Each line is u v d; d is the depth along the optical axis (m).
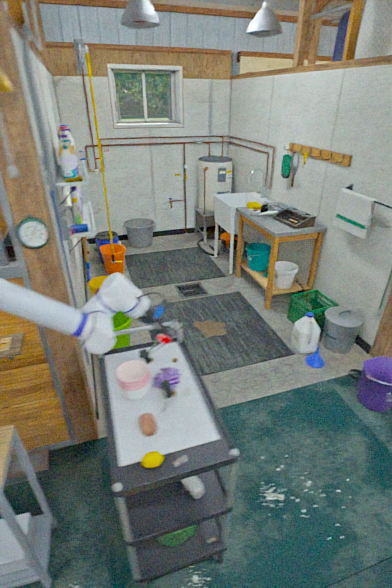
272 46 4.847
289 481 2.043
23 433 2.085
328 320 2.976
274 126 3.921
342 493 1.980
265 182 4.281
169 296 3.922
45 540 1.624
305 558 1.696
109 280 1.233
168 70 4.639
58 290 1.679
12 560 1.462
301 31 3.363
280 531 1.803
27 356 1.825
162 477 1.169
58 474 2.068
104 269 4.517
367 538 1.774
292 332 3.128
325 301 3.558
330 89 2.976
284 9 4.975
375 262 2.824
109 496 1.958
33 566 1.440
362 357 3.029
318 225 3.401
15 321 1.703
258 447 2.244
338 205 2.965
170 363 1.670
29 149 1.342
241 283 4.208
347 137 2.885
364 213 2.694
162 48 4.309
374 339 2.981
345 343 2.997
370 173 2.717
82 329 1.108
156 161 4.989
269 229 3.278
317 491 1.990
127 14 2.202
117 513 1.877
